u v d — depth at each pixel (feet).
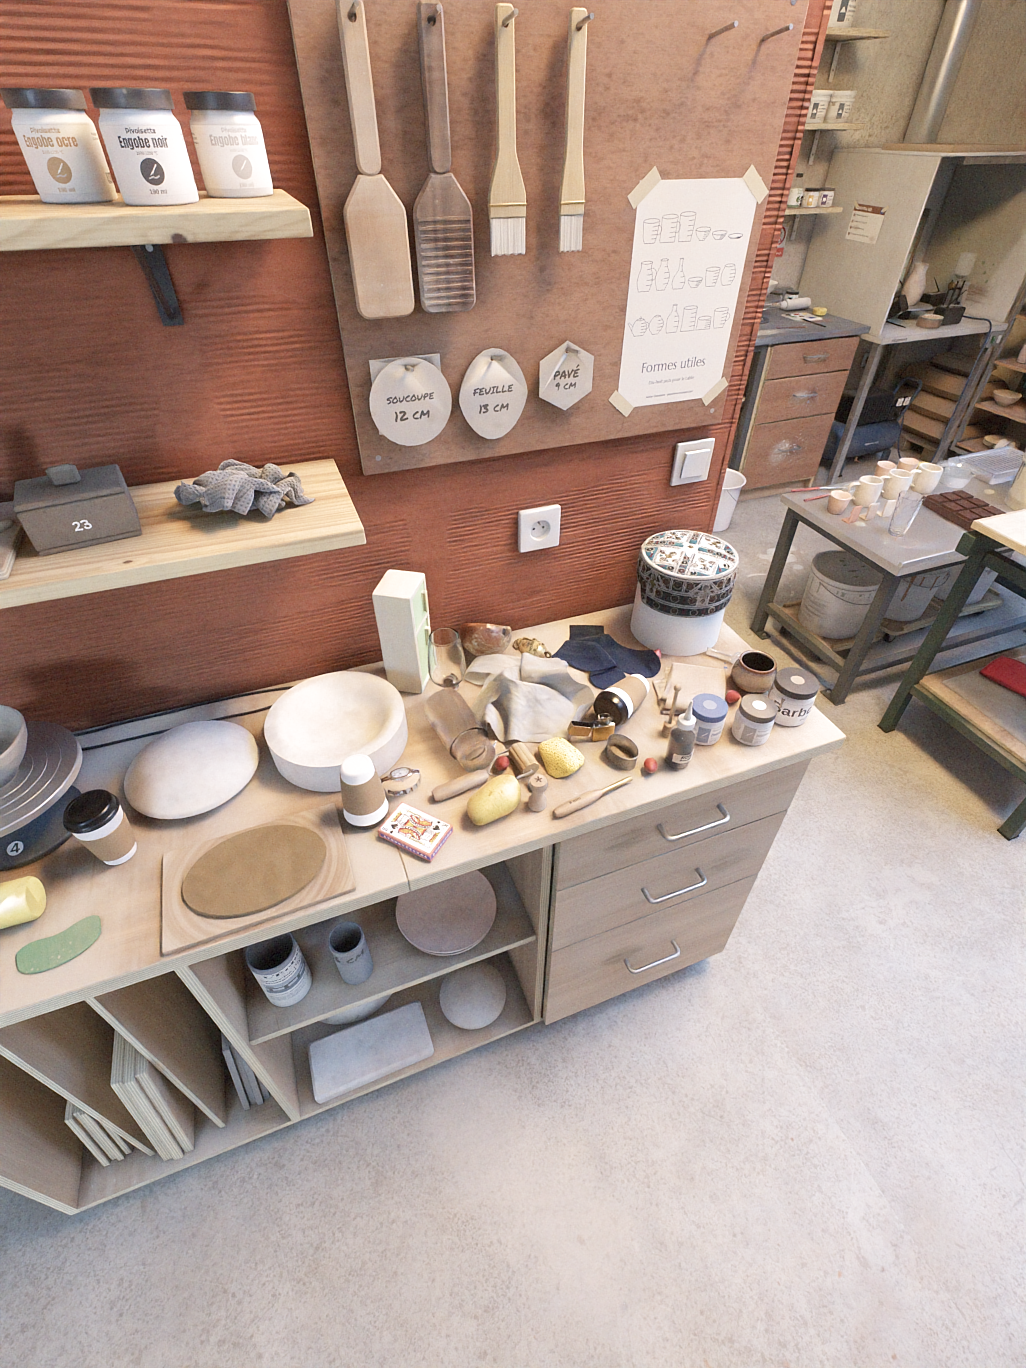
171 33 2.109
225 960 3.516
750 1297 3.982
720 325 3.403
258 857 2.886
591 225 2.878
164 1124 3.861
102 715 3.563
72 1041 3.565
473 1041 4.759
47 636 3.182
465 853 2.965
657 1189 4.384
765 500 12.402
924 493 7.940
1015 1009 5.280
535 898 3.810
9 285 2.343
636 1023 5.192
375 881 2.855
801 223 11.359
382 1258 4.116
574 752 3.336
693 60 2.633
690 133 2.794
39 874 2.878
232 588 3.378
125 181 1.881
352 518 2.659
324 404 2.984
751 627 9.220
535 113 2.552
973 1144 4.580
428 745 3.479
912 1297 3.983
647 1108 4.744
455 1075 4.907
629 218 2.917
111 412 2.700
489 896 4.166
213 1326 3.882
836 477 12.453
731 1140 4.595
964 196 11.687
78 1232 4.210
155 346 2.613
